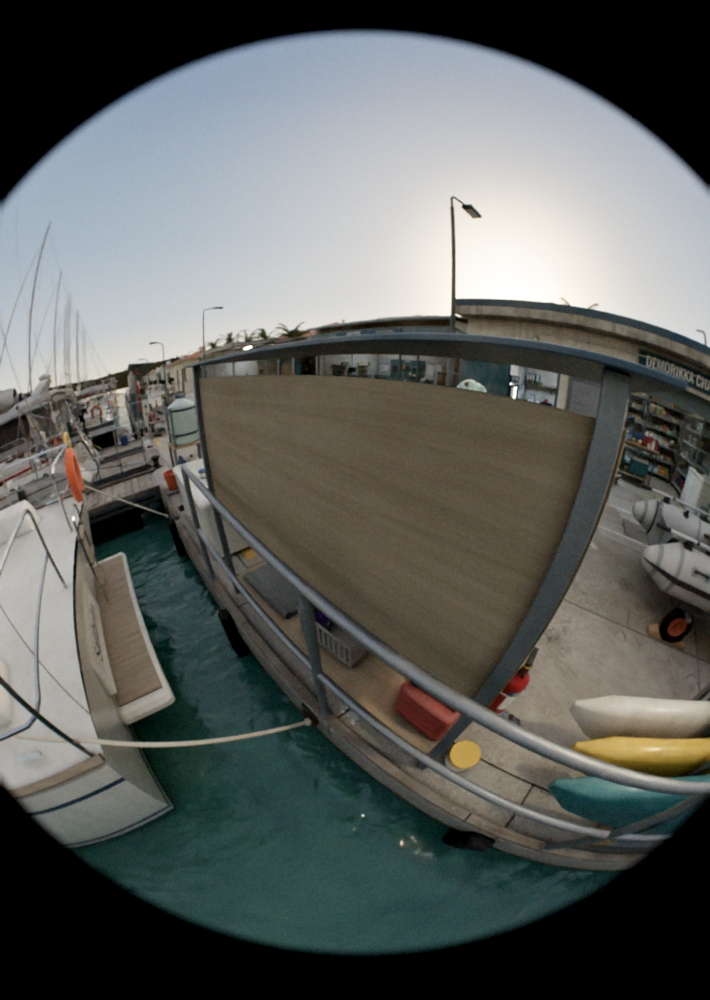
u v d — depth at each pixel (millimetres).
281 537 1083
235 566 2293
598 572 2144
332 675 1307
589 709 700
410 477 561
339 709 1253
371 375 11098
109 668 1127
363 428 610
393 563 671
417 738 978
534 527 406
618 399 246
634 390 403
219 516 1728
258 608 1250
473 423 435
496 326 4044
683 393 2212
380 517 656
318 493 806
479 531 484
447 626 603
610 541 2597
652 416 4832
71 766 268
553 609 383
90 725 490
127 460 4901
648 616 1502
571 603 1859
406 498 584
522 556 434
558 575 367
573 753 281
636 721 500
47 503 1903
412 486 564
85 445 4427
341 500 740
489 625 517
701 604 905
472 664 577
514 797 676
